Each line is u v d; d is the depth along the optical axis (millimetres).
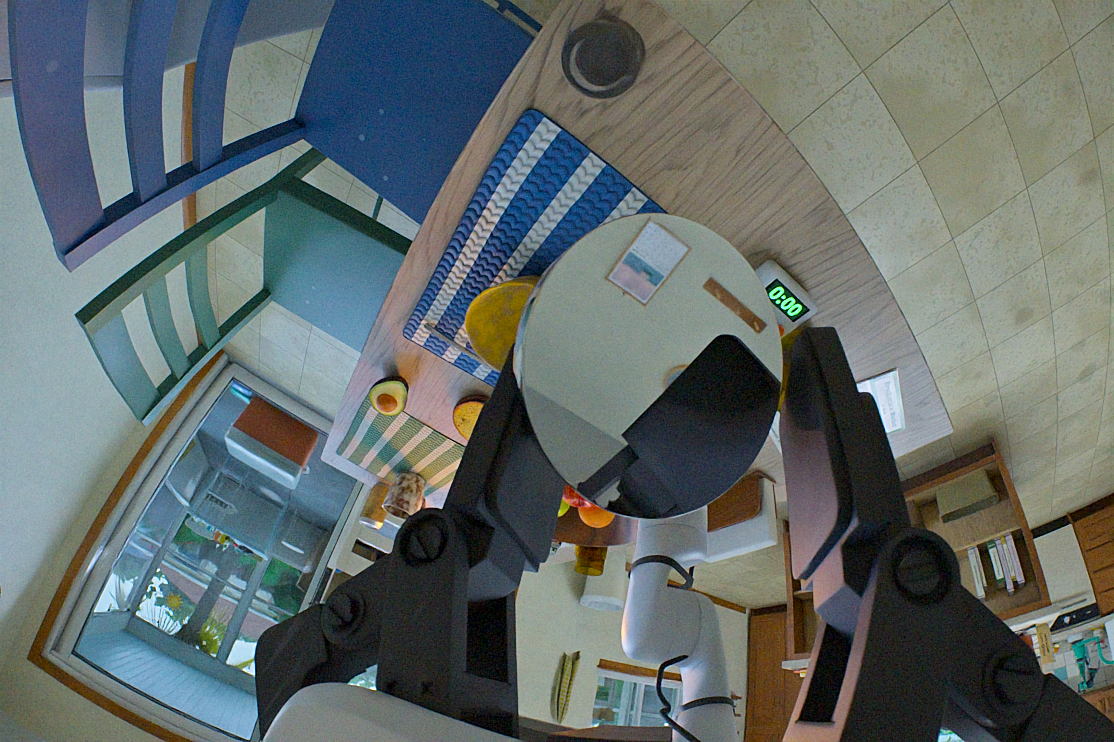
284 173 765
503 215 409
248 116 1015
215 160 475
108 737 911
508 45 491
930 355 1179
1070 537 1534
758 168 316
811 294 397
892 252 966
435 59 518
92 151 664
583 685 2569
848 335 421
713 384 76
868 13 548
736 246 381
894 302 370
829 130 789
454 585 55
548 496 84
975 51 488
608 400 70
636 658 394
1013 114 540
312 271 914
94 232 327
